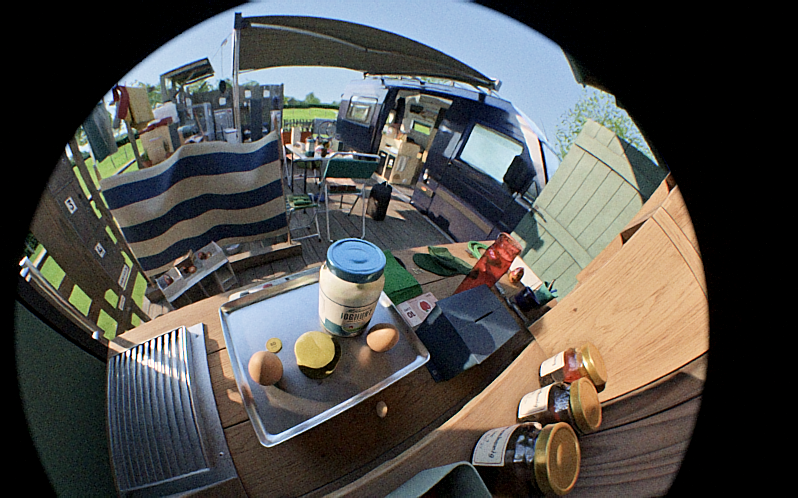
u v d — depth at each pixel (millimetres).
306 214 2181
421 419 348
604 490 86
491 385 247
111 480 161
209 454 233
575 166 731
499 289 594
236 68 488
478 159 1722
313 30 497
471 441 194
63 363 141
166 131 923
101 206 529
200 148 658
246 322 288
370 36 605
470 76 964
